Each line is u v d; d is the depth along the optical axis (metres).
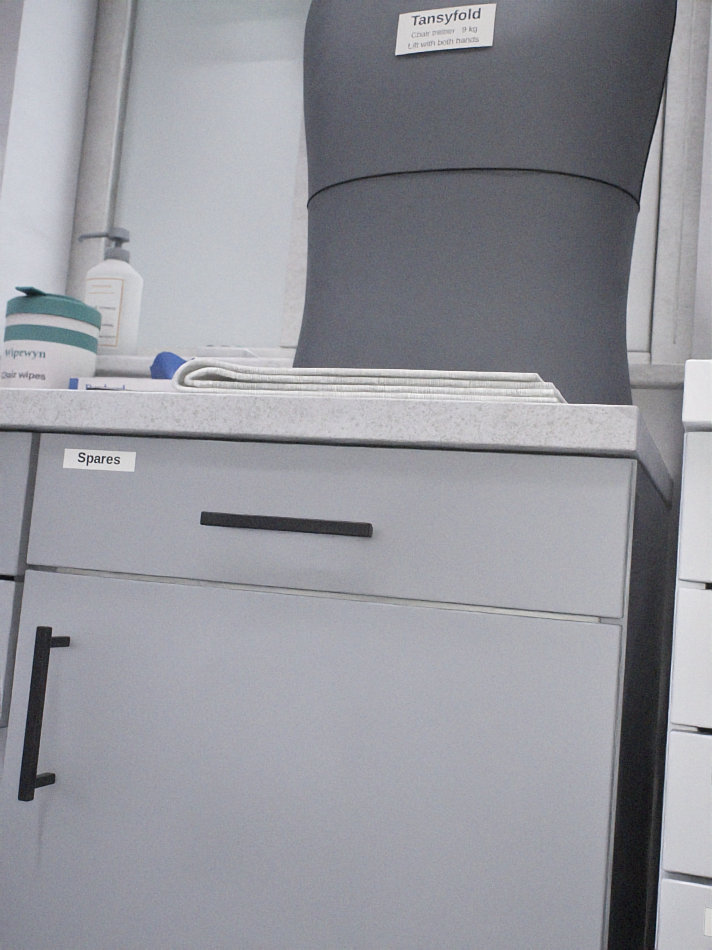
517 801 0.720
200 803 0.793
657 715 1.099
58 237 1.593
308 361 1.029
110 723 0.824
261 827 0.775
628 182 0.983
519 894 0.713
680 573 0.655
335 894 0.752
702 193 1.166
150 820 0.804
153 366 1.250
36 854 0.832
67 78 1.595
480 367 0.942
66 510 0.858
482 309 0.948
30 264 1.534
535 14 0.955
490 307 0.947
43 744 0.841
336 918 0.750
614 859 0.727
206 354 1.326
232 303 1.549
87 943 0.809
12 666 0.869
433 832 0.735
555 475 0.736
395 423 0.756
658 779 1.112
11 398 0.863
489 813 0.725
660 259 1.336
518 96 0.951
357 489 0.781
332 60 1.037
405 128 0.982
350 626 0.771
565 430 0.718
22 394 0.860
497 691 0.732
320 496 0.790
